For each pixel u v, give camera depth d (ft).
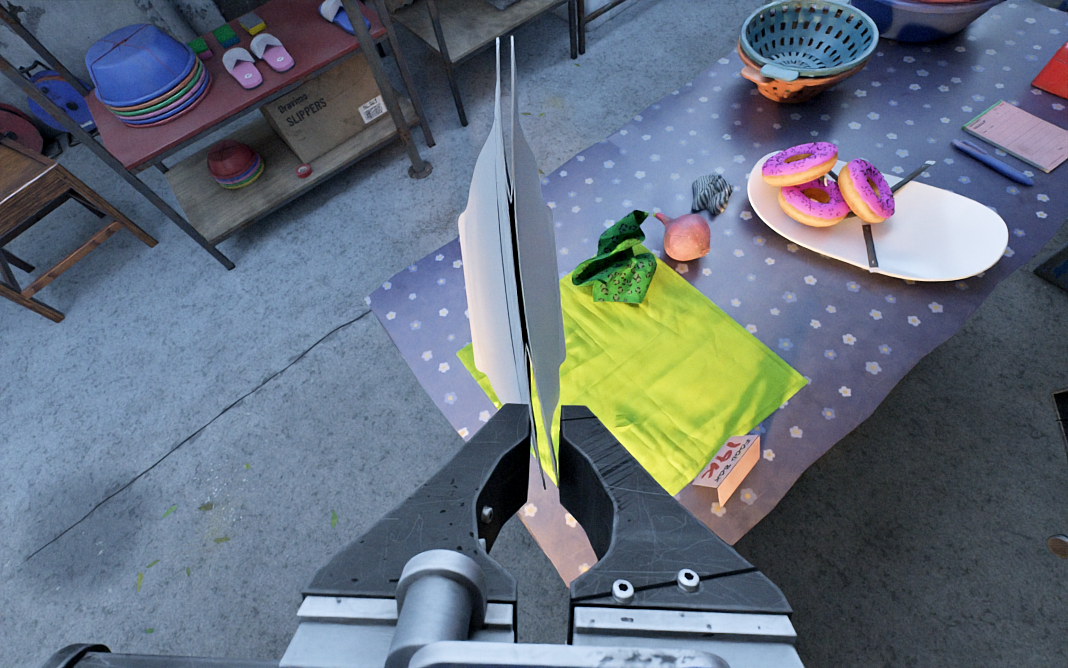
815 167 2.273
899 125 2.761
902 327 2.182
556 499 2.019
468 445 0.451
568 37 7.890
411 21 6.887
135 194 7.393
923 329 2.165
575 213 2.761
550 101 7.168
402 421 5.000
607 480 0.405
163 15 7.600
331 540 4.514
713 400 2.131
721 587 0.304
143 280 6.480
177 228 6.893
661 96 6.899
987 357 4.536
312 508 4.683
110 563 4.683
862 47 2.745
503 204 0.515
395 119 5.996
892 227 2.402
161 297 6.287
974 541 3.854
